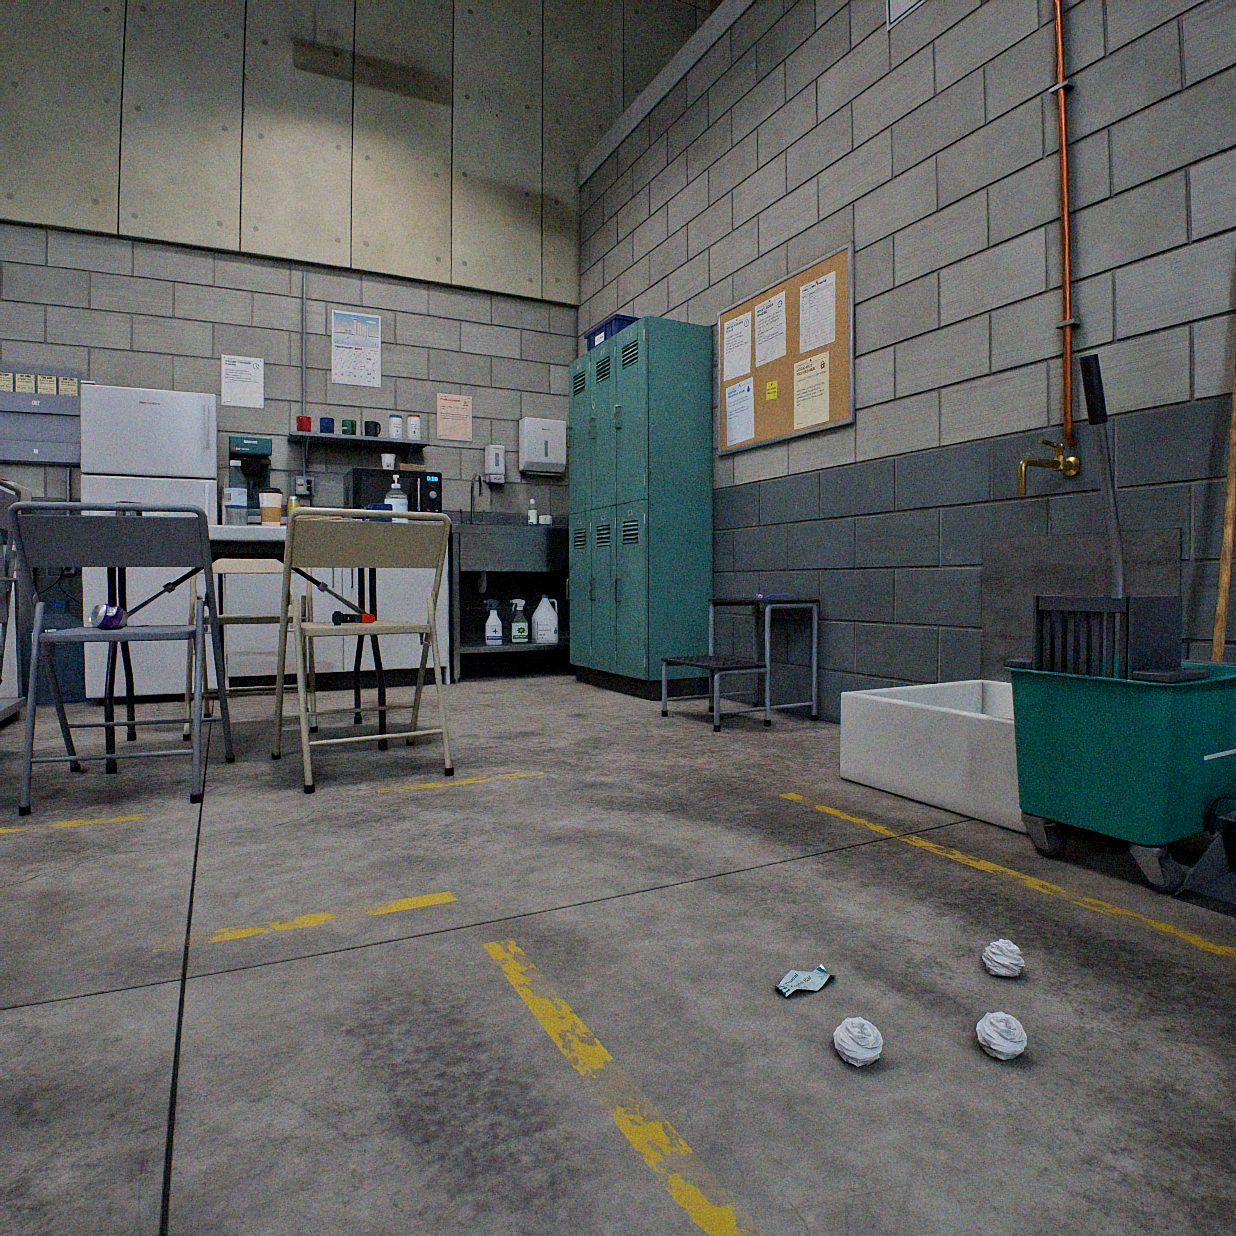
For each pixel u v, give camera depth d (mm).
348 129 4525
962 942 1190
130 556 2003
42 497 3928
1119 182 2050
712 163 3807
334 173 4500
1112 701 1397
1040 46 2233
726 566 3781
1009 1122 774
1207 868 1388
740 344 3617
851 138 2956
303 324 4470
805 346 3214
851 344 2973
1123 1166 702
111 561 1994
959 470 2565
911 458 2747
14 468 3864
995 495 2445
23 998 999
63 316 3938
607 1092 839
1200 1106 781
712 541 3875
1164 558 1985
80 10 3862
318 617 4044
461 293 4917
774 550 3450
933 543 2669
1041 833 1560
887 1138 758
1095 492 2157
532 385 5157
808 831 1754
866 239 2907
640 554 3745
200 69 4145
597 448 4147
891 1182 698
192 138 4147
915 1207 666
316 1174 708
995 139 2391
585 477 4290
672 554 3771
